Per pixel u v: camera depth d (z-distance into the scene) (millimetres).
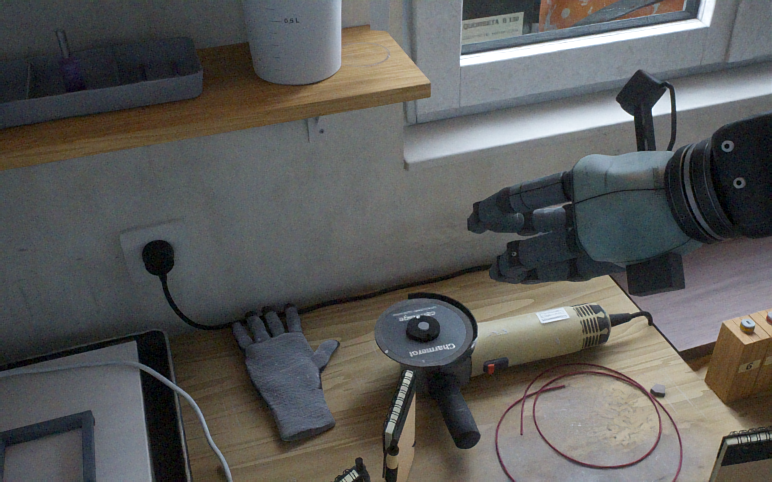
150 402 1023
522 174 1198
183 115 794
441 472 936
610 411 1006
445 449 962
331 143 1059
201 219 1060
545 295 1187
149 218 1033
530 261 514
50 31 864
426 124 1189
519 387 1041
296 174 1068
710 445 961
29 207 971
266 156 1038
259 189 1063
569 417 999
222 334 1130
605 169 473
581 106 1228
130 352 1022
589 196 474
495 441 967
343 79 855
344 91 832
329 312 1164
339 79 855
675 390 1033
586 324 1056
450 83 1145
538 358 1052
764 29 1280
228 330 1137
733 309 1241
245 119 799
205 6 903
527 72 1178
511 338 1031
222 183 1039
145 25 894
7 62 834
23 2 839
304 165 1065
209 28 919
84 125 780
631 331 1123
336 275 1191
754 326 1075
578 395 1028
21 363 1036
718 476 809
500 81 1171
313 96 823
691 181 443
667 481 921
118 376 989
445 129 1176
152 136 777
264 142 1025
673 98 494
